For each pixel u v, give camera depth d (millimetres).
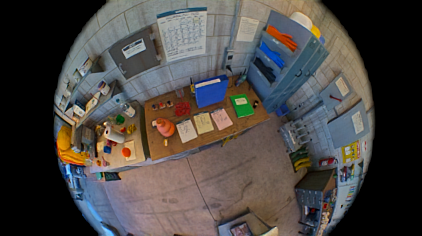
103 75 406
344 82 390
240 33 635
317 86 1023
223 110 971
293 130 1652
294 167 1585
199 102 870
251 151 1703
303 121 1570
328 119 946
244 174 1539
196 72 940
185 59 748
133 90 755
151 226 914
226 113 961
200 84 714
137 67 520
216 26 536
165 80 864
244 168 1580
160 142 807
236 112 953
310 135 1434
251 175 1534
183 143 824
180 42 575
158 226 955
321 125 1127
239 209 1272
